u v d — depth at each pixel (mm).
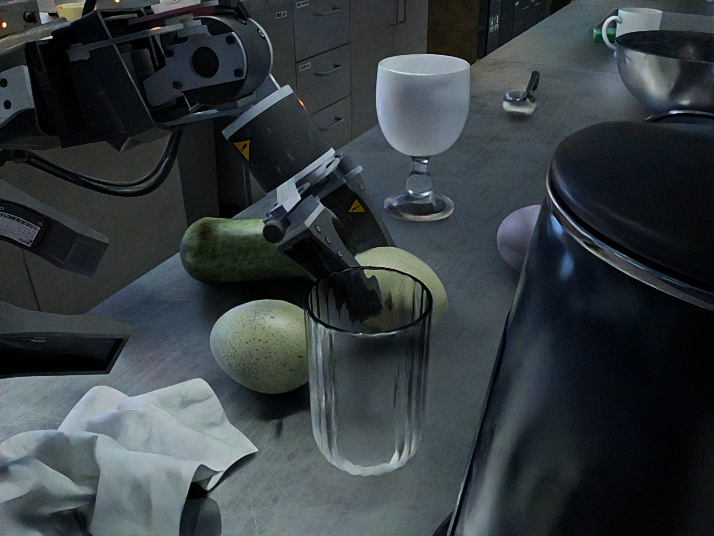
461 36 4517
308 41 2567
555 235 160
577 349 151
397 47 3333
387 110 588
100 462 286
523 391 174
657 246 129
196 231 511
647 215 135
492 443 196
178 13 414
